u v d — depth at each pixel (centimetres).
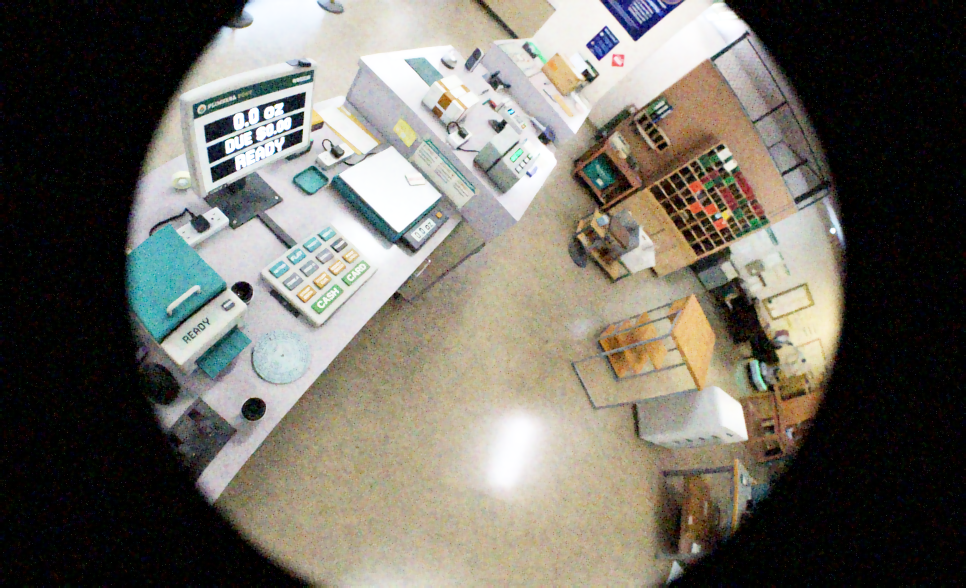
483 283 262.6
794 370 821.5
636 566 232.7
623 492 262.0
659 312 480.5
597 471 253.1
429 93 122.8
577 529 214.8
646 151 462.7
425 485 166.5
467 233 147.3
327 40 267.9
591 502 234.4
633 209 483.3
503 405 223.2
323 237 92.9
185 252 57.6
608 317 370.6
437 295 227.6
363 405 165.5
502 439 210.5
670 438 299.4
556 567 190.1
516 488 200.3
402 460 165.3
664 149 427.3
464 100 128.2
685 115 411.5
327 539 126.9
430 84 135.2
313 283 86.1
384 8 358.2
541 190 399.2
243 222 82.0
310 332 83.0
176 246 56.7
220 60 188.1
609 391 310.6
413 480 163.9
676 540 280.9
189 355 53.4
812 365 786.2
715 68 359.7
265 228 86.1
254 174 89.2
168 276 53.8
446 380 203.5
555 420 248.3
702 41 503.5
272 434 133.5
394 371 184.5
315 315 82.9
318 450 142.7
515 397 233.0
